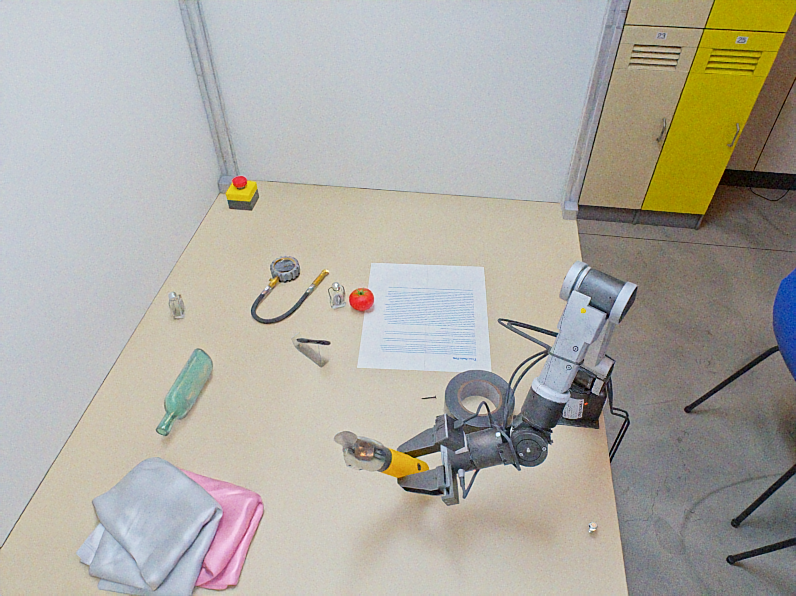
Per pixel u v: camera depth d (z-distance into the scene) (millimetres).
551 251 1525
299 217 1633
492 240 1558
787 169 3093
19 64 922
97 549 959
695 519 1857
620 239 2869
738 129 2484
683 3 2213
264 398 1193
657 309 2525
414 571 949
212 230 1591
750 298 2573
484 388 1175
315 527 1001
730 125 2511
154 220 1370
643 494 1918
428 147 1612
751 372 2279
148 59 1283
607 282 822
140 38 1245
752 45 2279
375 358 1268
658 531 1830
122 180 1227
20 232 956
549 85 1448
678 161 2660
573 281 835
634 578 1729
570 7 1318
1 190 909
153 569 907
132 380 1227
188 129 1494
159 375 1236
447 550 973
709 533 1825
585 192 2842
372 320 1349
